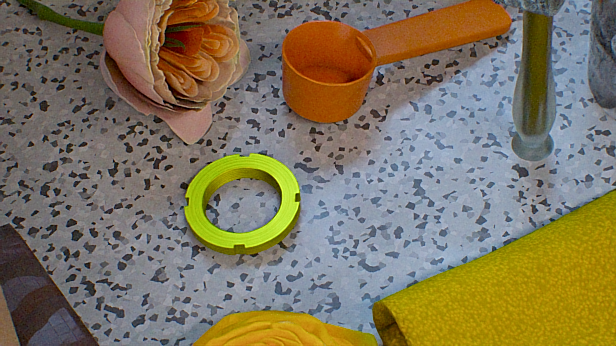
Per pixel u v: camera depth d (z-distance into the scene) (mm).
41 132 753
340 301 675
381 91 748
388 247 690
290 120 742
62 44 789
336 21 780
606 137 717
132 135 746
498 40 762
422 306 632
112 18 708
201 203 705
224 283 687
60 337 633
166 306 682
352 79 752
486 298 637
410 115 737
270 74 762
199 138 740
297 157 728
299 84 714
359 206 706
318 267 687
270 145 734
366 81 718
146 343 671
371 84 752
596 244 648
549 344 635
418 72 754
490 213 697
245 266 692
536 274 643
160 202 719
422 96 744
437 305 633
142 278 693
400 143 727
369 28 775
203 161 732
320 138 734
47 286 653
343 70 754
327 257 690
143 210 717
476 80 747
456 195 705
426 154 721
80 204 723
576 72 744
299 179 719
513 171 710
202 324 674
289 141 734
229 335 614
